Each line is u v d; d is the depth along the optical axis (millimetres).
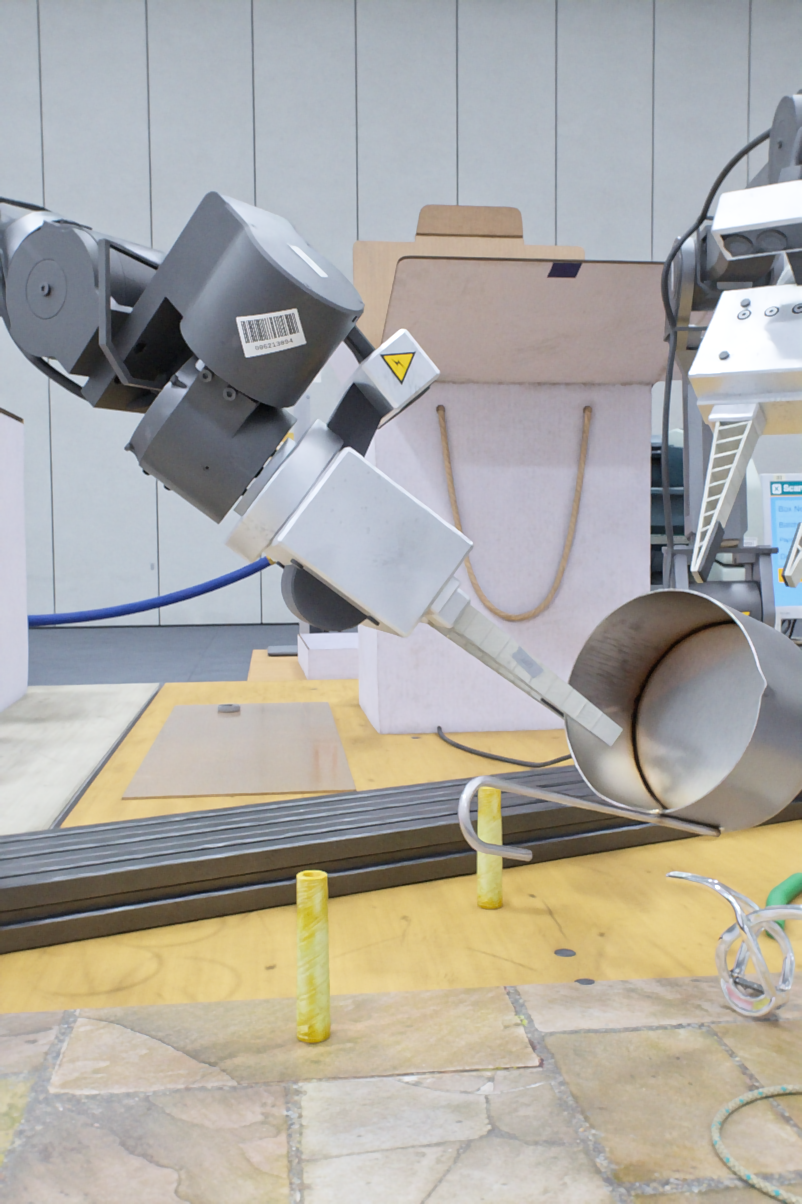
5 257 523
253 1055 531
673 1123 468
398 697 1376
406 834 783
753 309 622
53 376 518
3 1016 577
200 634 11523
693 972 629
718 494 588
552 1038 547
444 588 471
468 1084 502
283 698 1684
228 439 480
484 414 1369
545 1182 427
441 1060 525
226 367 463
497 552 1380
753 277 909
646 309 1224
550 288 1174
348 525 461
